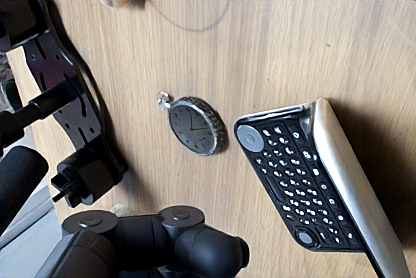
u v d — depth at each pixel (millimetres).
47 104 435
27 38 408
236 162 371
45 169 406
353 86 268
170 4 322
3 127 405
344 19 249
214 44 316
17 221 2032
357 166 265
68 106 463
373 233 231
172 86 369
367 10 239
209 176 405
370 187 277
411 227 299
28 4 396
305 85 288
